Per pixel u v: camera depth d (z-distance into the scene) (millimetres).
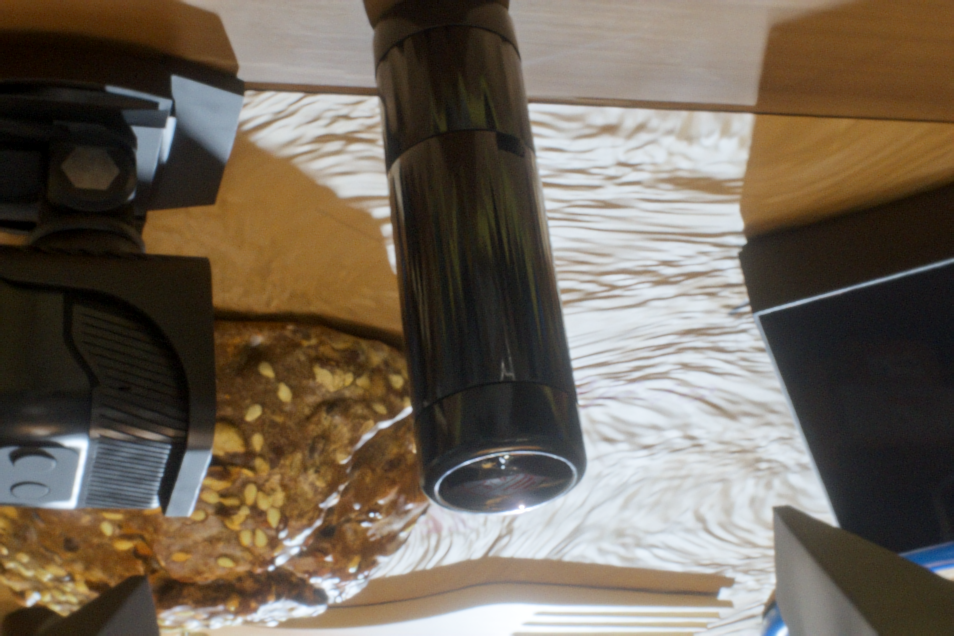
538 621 497
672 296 349
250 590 354
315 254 318
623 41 275
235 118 272
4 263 236
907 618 120
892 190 323
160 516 335
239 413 331
